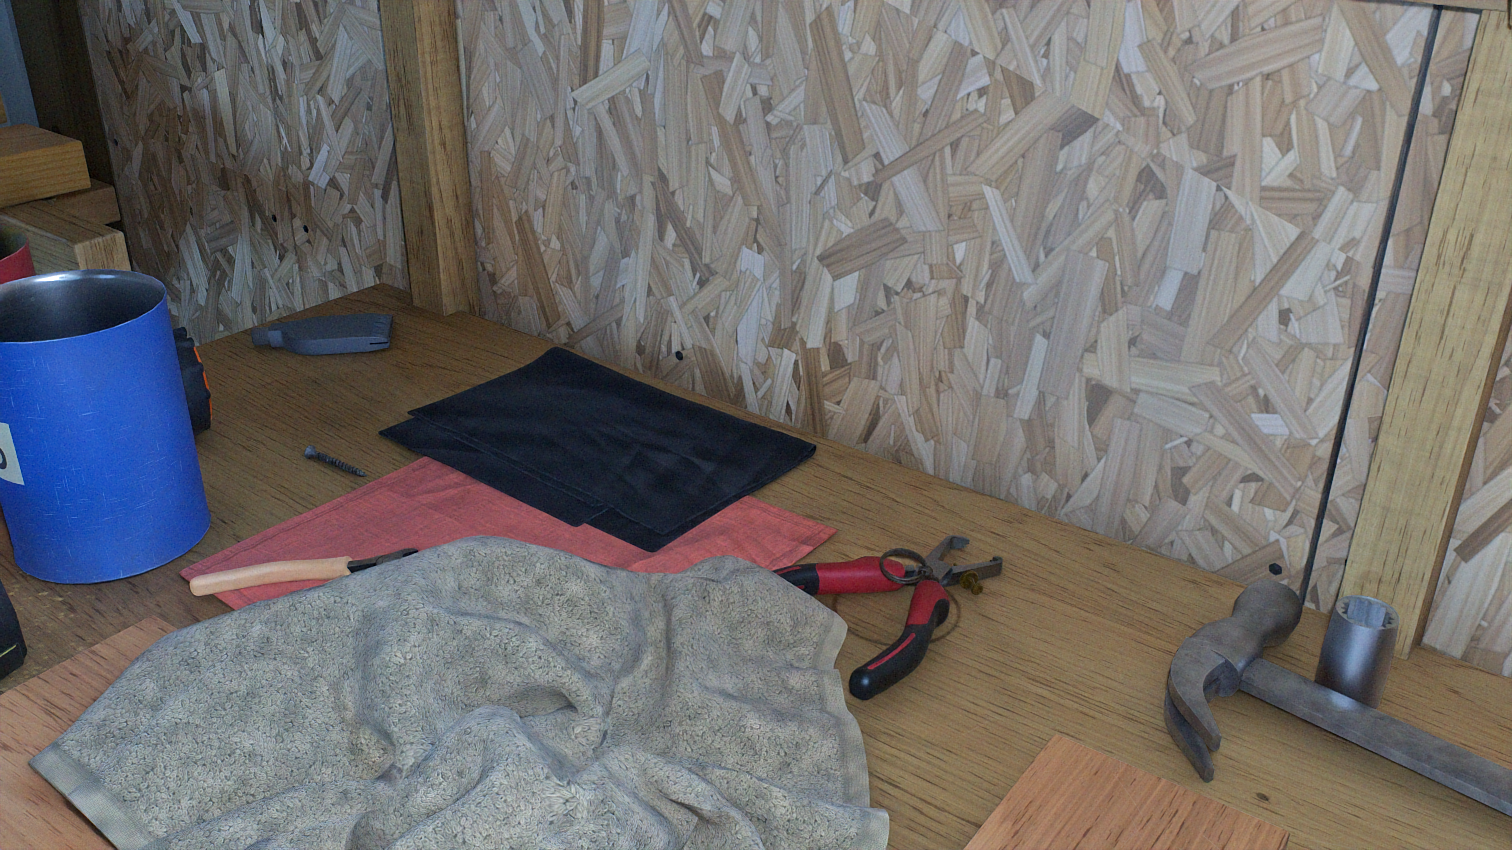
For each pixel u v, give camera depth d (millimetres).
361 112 1087
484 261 1058
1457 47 594
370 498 795
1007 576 731
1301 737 615
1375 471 644
